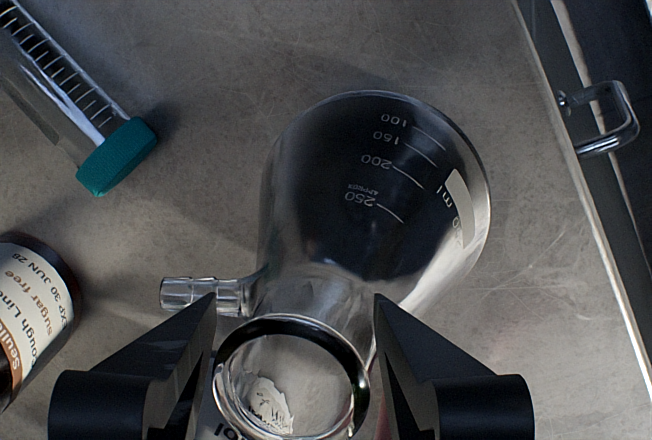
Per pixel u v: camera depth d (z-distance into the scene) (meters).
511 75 0.347
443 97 0.355
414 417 0.208
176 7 0.363
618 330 0.374
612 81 0.560
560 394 0.389
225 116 0.375
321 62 0.360
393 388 0.235
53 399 0.184
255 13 0.358
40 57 0.355
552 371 0.386
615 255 0.600
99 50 0.376
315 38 0.357
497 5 0.339
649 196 1.282
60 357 0.434
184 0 0.361
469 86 0.352
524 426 0.185
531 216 0.365
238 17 0.360
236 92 0.371
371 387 0.406
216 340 0.413
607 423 0.390
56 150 0.396
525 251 0.370
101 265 0.411
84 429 0.182
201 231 0.395
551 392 0.390
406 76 0.355
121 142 0.355
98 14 0.370
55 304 0.394
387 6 0.347
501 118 0.353
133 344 0.220
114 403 0.184
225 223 0.392
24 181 0.404
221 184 0.386
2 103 0.393
